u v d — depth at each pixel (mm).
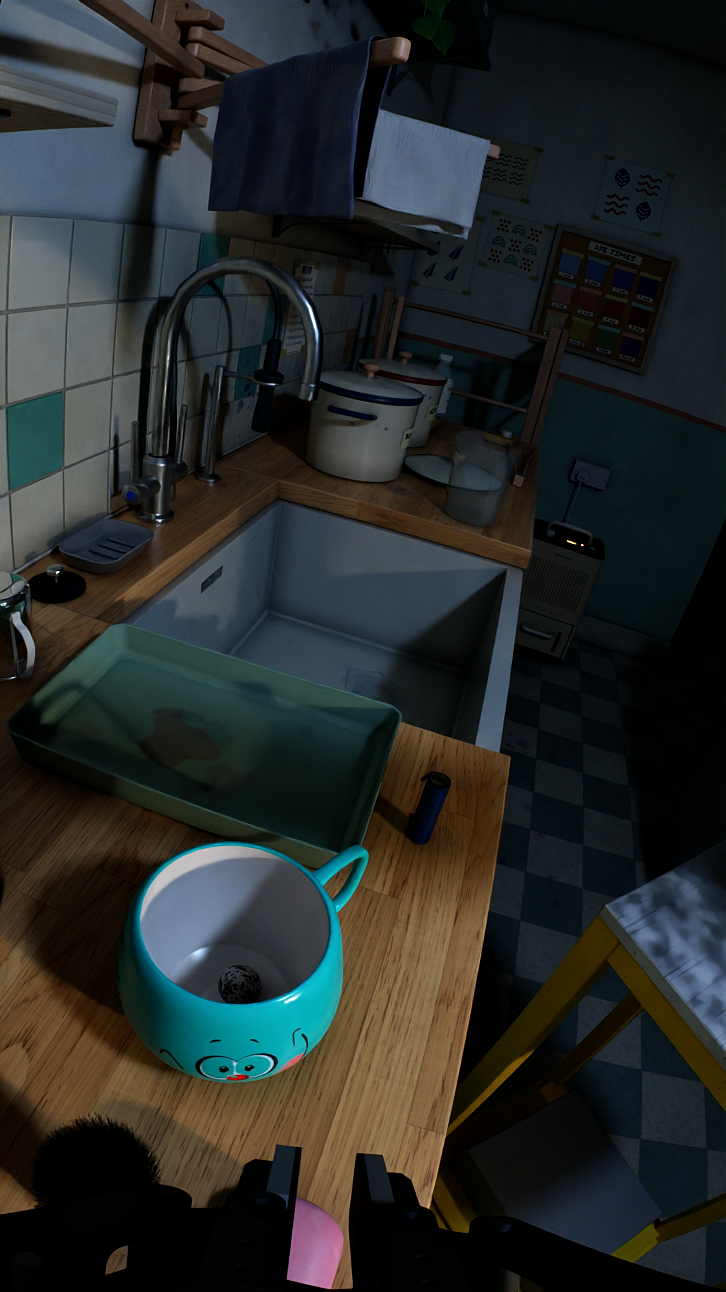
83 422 777
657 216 1939
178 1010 267
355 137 431
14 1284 61
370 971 407
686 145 1779
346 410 1122
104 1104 298
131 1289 84
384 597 1212
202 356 1023
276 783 536
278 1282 67
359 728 614
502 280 2220
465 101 1919
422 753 608
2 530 694
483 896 476
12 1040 314
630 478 2440
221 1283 62
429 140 721
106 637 619
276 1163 127
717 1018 409
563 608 2462
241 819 496
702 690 2645
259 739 578
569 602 2442
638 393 2275
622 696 2481
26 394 656
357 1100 329
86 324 709
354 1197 129
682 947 465
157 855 455
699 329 2090
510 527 1183
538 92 1834
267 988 372
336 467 1226
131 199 699
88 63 519
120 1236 82
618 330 2173
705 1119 1084
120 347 794
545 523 2504
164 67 606
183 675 633
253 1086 326
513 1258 86
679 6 1287
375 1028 372
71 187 594
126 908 411
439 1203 816
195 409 1063
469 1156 815
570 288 2151
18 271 568
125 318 780
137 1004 284
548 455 2496
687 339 2122
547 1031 587
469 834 530
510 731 2163
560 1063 1002
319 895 332
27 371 643
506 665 843
